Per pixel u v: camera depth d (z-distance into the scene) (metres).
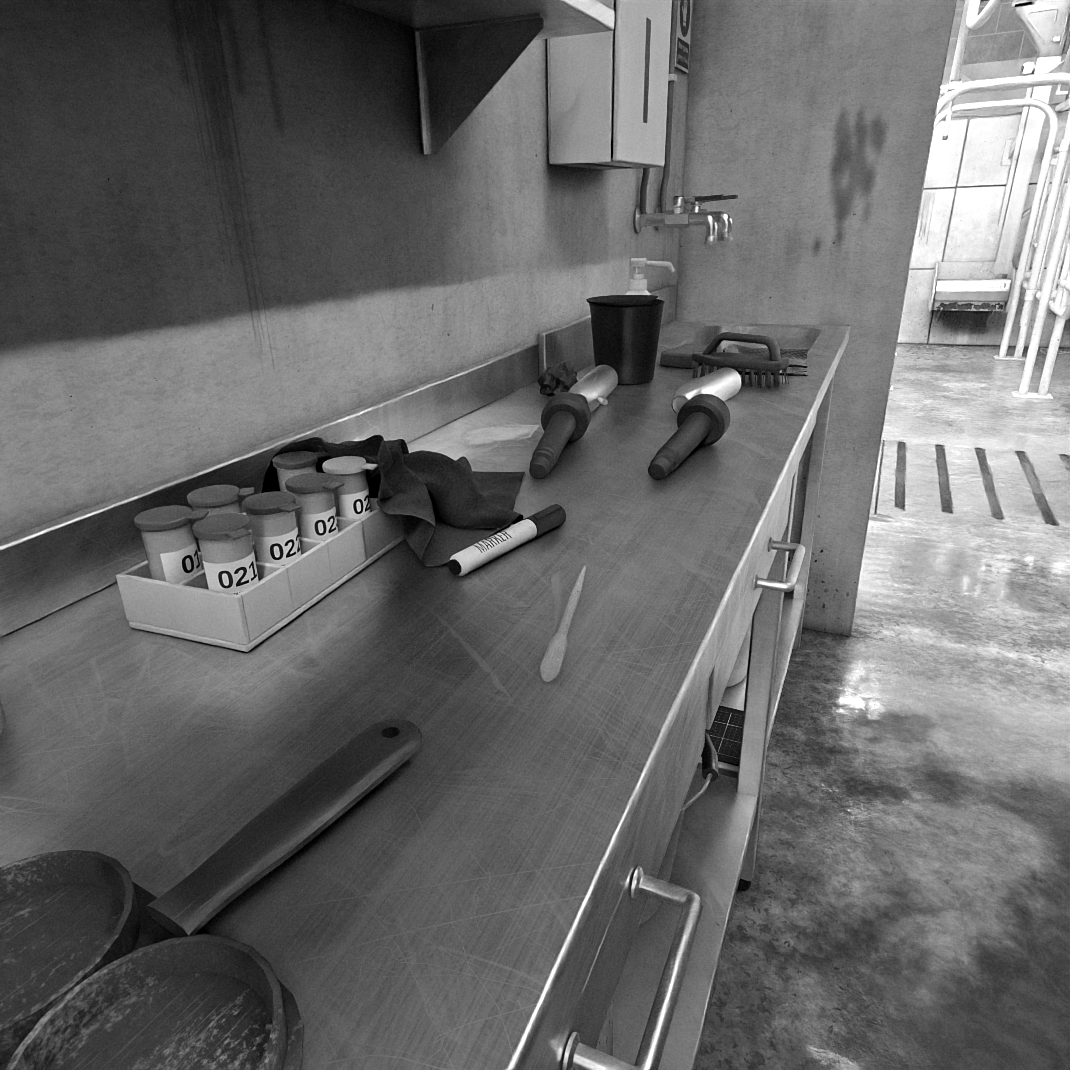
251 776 0.392
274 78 0.701
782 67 1.826
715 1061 1.157
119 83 0.570
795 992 1.253
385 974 0.290
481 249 1.082
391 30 0.842
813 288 1.963
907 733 1.845
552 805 0.368
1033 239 5.789
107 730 0.430
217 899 0.305
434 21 0.841
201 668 0.486
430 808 0.368
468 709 0.439
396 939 0.303
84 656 0.503
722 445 0.910
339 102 0.782
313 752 0.408
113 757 0.409
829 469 2.105
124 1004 0.279
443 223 0.984
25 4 0.508
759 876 1.463
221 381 0.689
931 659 2.137
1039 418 4.397
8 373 0.525
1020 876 1.460
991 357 6.071
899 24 1.716
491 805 0.368
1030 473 3.564
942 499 3.285
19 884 0.324
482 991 0.283
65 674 0.484
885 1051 1.169
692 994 1.014
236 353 0.700
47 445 0.555
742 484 0.782
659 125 1.356
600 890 0.327
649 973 1.042
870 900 1.412
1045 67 5.539
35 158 0.524
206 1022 0.272
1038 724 1.871
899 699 1.969
